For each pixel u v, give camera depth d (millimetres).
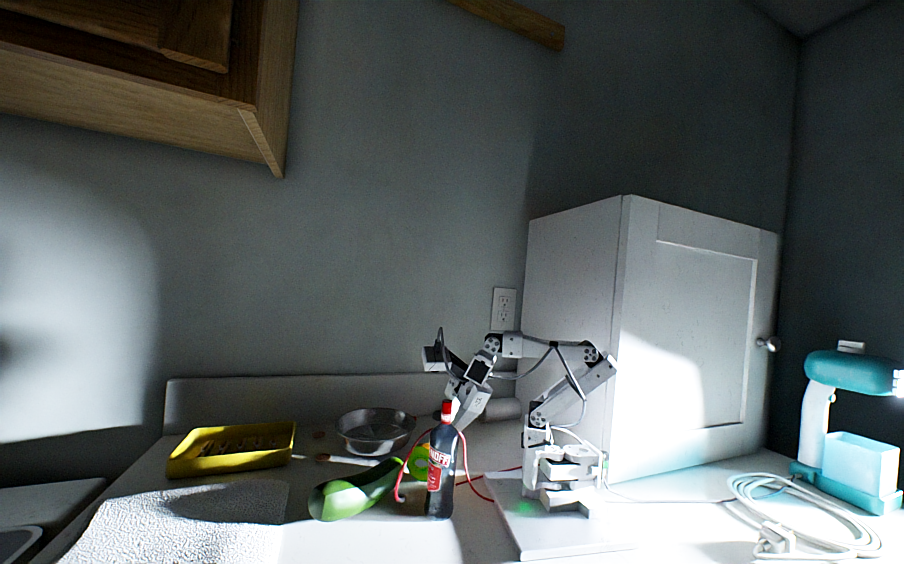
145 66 337
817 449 605
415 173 758
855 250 1202
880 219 1153
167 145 581
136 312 571
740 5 1222
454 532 408
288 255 661
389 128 732
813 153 1331
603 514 441
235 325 629
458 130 796
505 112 846
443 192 786
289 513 416
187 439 524
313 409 671
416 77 752
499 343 461
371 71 713
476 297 829
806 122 1359
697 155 1151
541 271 750
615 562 382
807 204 1335
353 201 706
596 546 392
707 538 435
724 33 1190
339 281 700
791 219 1379
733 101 1223
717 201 1204
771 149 1332
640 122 1037
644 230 554
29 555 400
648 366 579
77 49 317
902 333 1089
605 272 575
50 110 480
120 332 564
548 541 391
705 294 637
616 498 507
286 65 575
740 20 1225
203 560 317
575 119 935
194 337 605
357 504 405
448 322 802
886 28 1176
